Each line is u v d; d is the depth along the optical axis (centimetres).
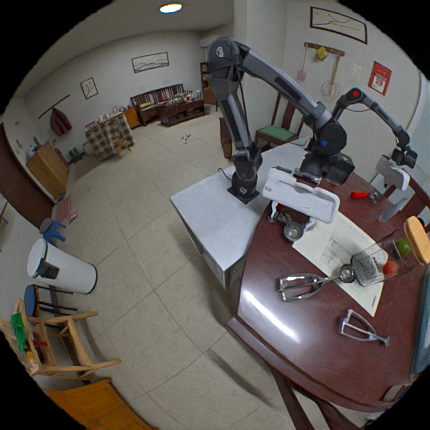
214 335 78.0
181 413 41.9
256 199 47.4
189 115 290.8
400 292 21.9
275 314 24.8
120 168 187.6
